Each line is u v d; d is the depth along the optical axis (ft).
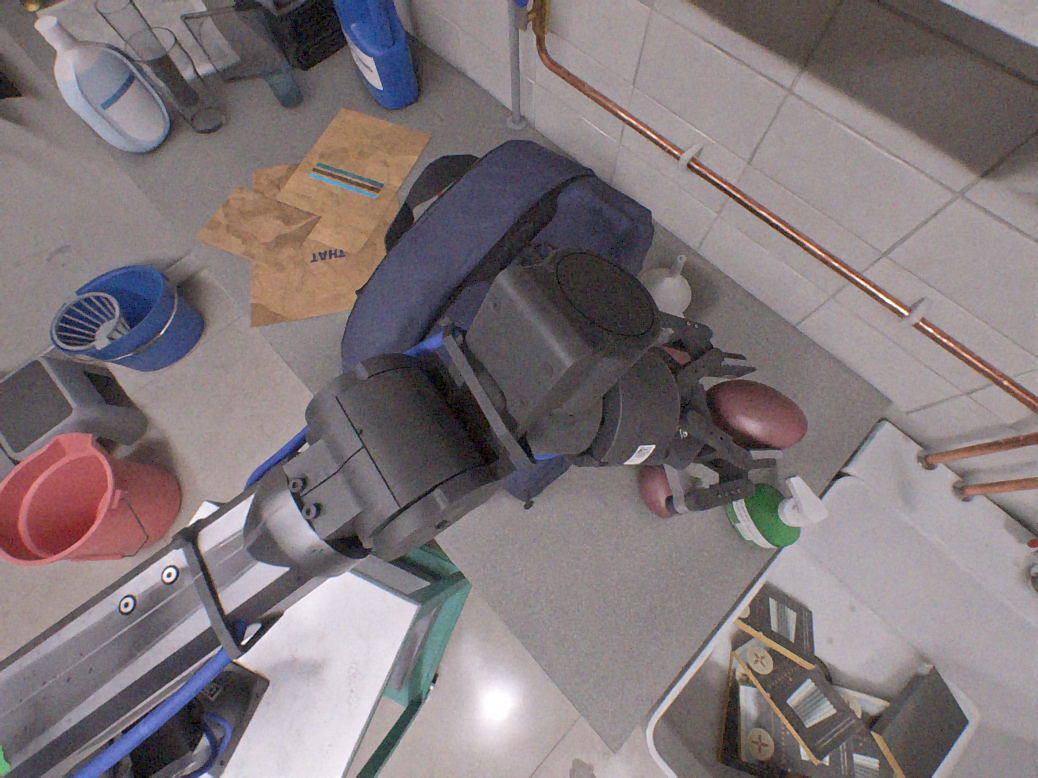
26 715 0.555
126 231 5.095
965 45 1.263
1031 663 2.173
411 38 3.198
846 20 1.415
